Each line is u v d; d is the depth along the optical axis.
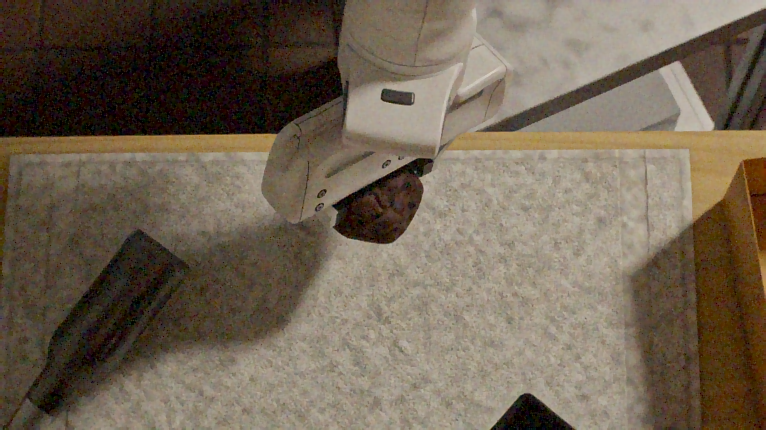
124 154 1.438
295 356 1.384
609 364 1.376
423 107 1.156
